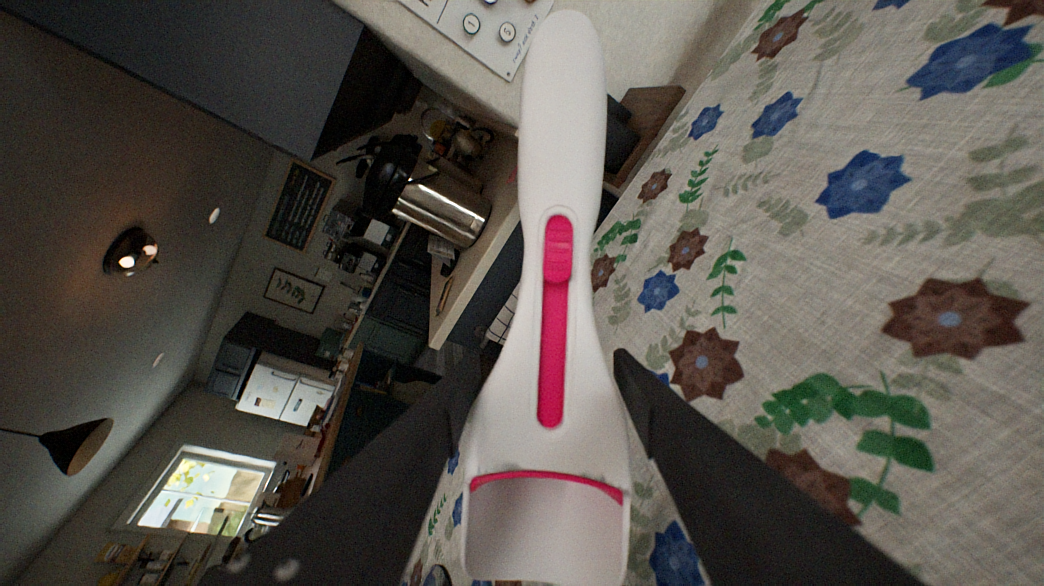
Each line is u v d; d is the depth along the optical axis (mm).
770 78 449
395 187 967
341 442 2175
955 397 219
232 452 4547
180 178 2532
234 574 50
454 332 1100
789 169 375
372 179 967
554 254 125
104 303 2366
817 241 323
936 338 235
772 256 352
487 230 1057
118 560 3251
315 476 1931
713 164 471
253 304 4711
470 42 743
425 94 4014
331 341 4721
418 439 83
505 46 757
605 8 767
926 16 323
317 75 749
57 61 1390
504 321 1023
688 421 85
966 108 271
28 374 2009
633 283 508
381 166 960
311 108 773
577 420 118
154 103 1971
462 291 1023
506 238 975
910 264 262
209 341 4825
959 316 231
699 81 870
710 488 64
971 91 273
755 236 377
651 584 322
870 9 372
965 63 284
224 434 4684
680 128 563
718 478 66
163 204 2482
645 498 361
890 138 307
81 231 1897
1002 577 182
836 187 328
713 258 410
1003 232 230
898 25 341
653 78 847
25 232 1594
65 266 1903
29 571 3009
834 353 278
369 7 695
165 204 2505
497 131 1589
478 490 132
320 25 715
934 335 237
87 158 1723
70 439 1797
